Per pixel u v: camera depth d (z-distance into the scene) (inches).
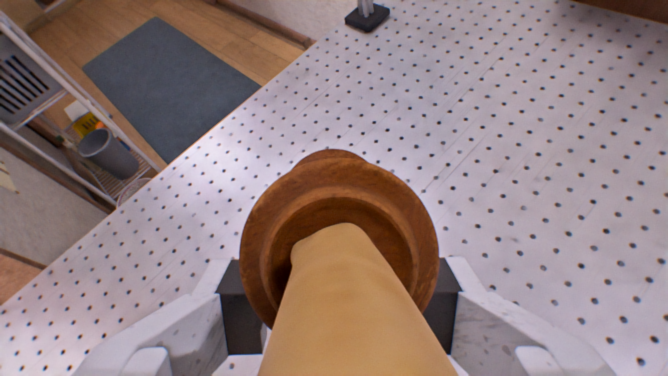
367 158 19.83
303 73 24.73
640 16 22.93
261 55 76.06
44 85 46.30
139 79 81.40
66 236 35.07
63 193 44.96
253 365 15.54
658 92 17.93
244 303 3.22
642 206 15.33
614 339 13.17
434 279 2.89
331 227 2.53
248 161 21.69
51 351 18.07
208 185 21.42
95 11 105.08
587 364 2.31
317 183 2.79
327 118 22.05
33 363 17.95
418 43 23.69
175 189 21.84
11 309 19.97
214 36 83.93
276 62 73.69
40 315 19.33
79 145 54.91
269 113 23.44
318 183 2.79
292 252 2.59
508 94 19.93
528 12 22.88
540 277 14.79
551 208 16.15
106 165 55.78
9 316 19.75
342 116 21.86
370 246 2.16
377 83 22.64
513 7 23.43
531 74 20.28
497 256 15.60
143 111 74.94
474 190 17.43
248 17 84.78
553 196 16.41
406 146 19.66
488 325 2.88
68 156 72.92
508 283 14.95
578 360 2.34
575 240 15.23
